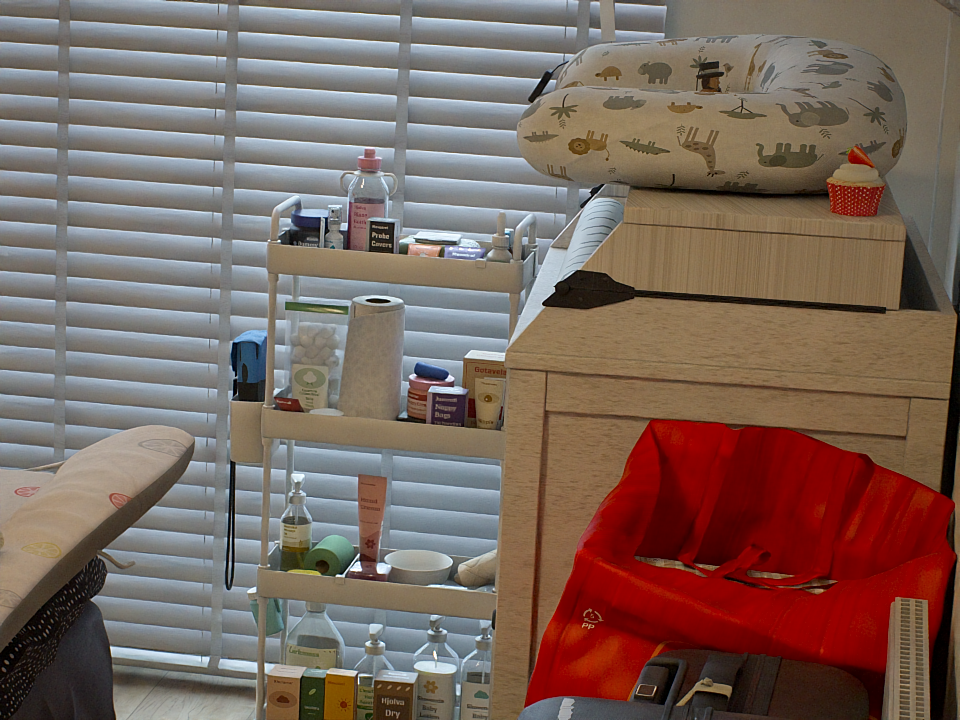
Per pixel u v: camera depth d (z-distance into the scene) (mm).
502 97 3926
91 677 2886
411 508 4123
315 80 3976
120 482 2761
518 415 2905
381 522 3817
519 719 2131
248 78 3992
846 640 2603
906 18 3848
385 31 3941
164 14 4000
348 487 4123
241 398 3741
